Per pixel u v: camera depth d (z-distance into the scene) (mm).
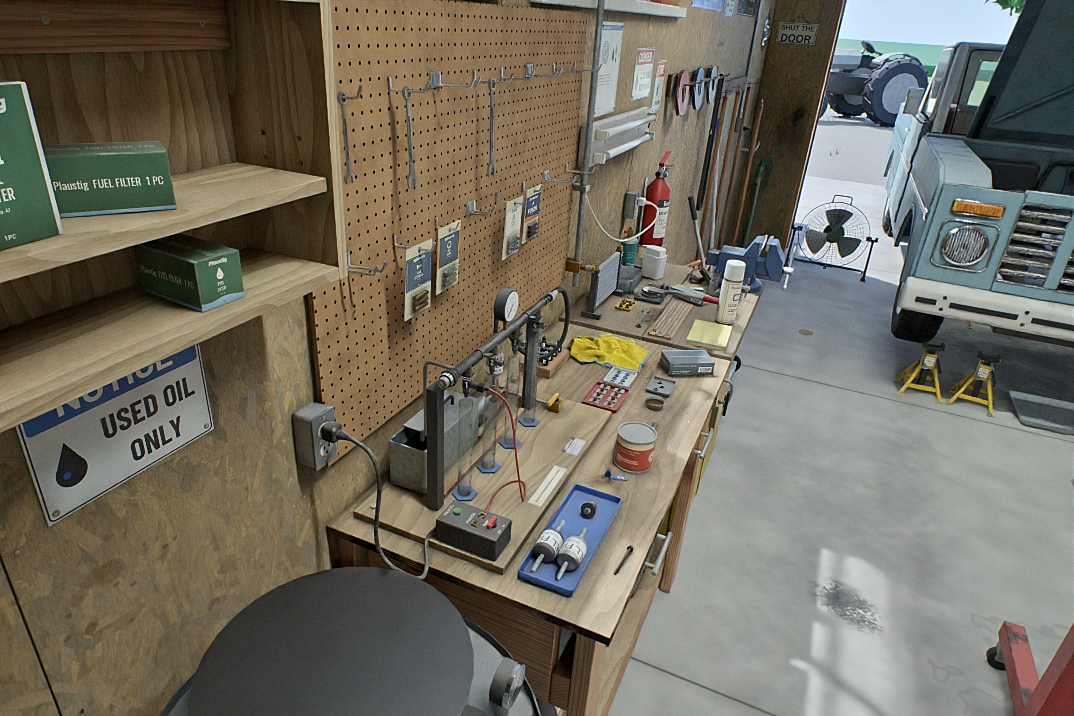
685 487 2250
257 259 947
